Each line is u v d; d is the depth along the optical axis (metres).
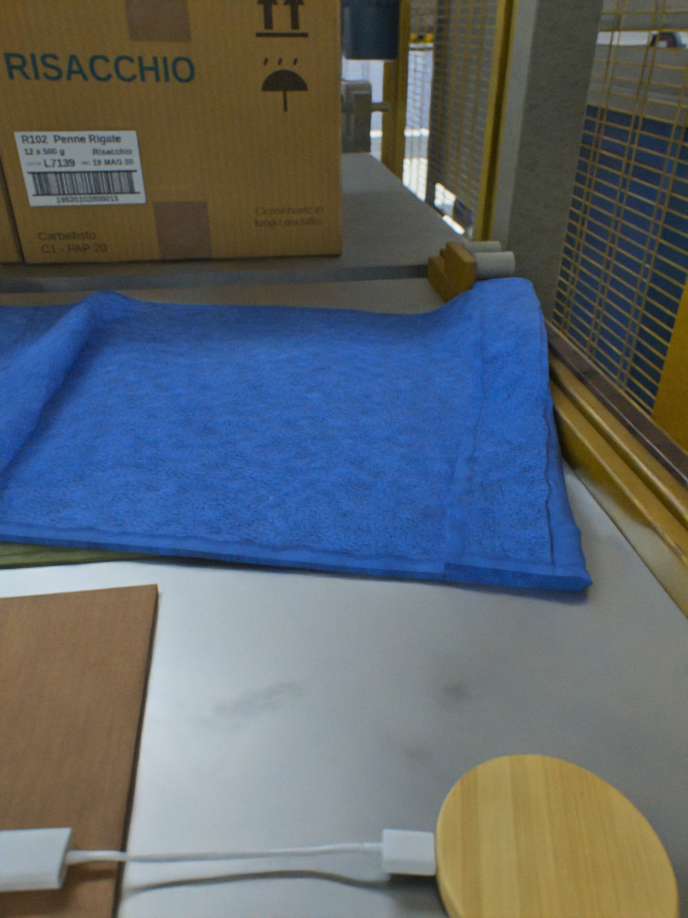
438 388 0.450
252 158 0.652
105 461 0.371
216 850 0.204
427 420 0.413
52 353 0.452
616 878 0.189
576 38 0.631
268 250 0.694
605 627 0.278
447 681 0.255
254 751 0.231
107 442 0.387
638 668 0.261
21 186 0.638
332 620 0.281
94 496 0.343
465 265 0.545
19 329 0.528
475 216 2.074
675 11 0.919
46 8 0.578
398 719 0.241
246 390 0.443
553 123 0.664
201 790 0.219
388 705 0.246
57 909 0.187
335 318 0.551
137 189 0.651
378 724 0.240
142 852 0.203
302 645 0.270
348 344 0.506
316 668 0.260
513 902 0.183
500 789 0.209
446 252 0.592
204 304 0.583
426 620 0.281
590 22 0.627
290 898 0.193
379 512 0.332
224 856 0.197
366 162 1.202
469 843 0.195
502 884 0.187
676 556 0.288
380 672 0.259
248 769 0.225
